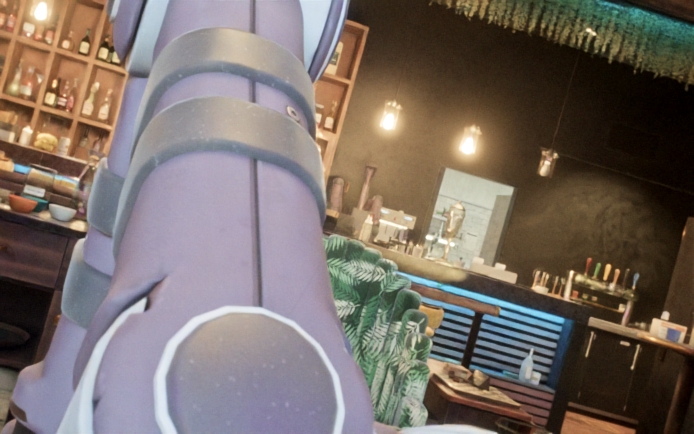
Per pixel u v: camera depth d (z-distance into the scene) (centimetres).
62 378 22.5
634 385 831.9
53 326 277.8
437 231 1198.2
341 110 817.3
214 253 12.8
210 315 11.8
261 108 16.1
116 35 22.0
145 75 22.6
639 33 595.9
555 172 884.3
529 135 878.4
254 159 15.1
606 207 894.2
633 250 900.7
